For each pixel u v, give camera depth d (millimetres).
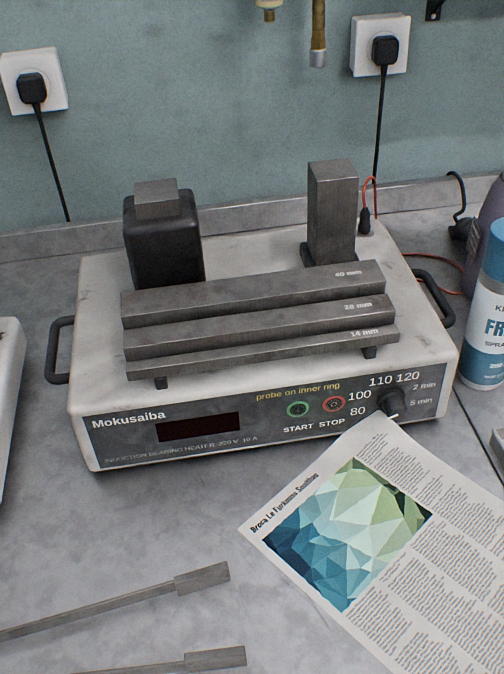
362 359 632
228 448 673
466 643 524
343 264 660
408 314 680
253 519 627
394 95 1021
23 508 650
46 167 1011
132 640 543
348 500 637
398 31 916
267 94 989
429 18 942
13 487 670
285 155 1064
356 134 1058
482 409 719
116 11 875
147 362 601
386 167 1108
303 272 653
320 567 585
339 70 981
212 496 651
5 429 676
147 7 878
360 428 682
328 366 627
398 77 1002
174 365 597
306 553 596
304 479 659
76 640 544
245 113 1004
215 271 757
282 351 607
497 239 614
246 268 758
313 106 1014
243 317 622
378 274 644
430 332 657
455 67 1004
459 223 946
